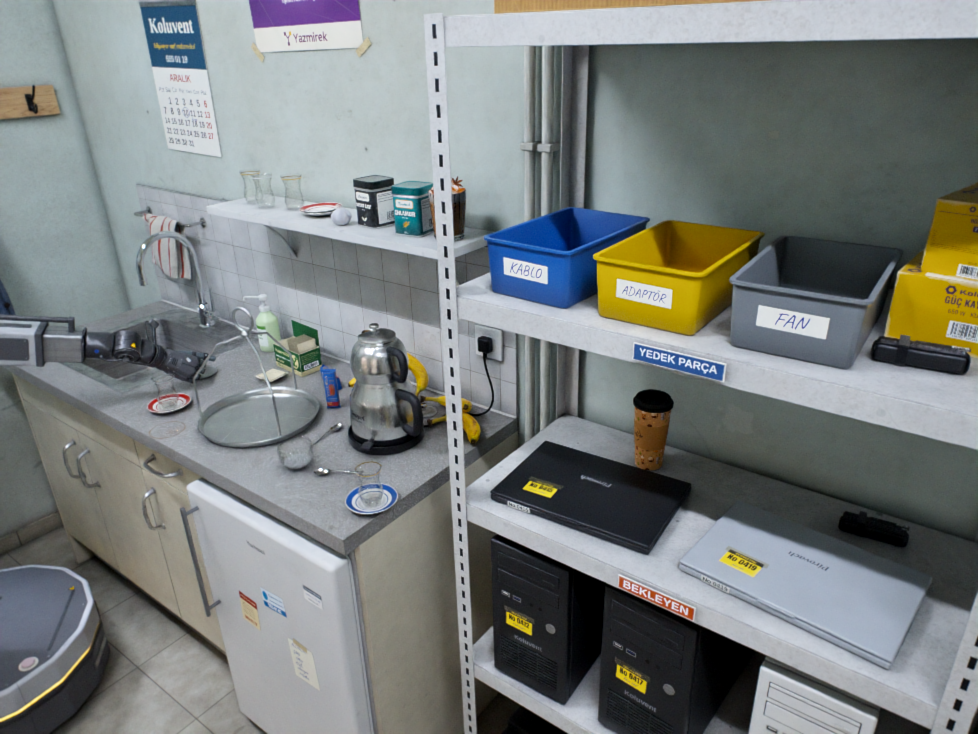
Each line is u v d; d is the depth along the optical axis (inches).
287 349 84.98
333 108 75.06
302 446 70.40
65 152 106.43
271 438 70.46
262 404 78.39
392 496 61.54
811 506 55.18
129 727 83.58
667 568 49.24
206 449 70.36
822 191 49.62
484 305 48.15
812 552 48.99
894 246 48.15
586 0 39.09
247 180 88.26
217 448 70.48
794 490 57.13
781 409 57.02
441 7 62.82
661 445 59.15
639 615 50.62
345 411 76.76
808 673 42.97
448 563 70.53
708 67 51.24
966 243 37.14
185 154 94.28
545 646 57.98
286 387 80.61
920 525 52.79
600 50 55.57
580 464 59.63
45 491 115.79
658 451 59.34
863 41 45.16
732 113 51.36
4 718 77.38
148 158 100.03
